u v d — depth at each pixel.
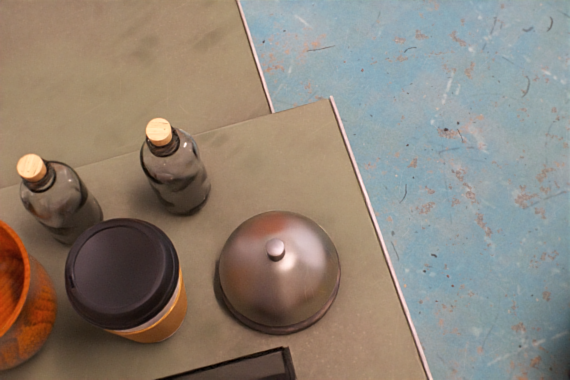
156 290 0.423
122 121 0.596
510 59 1.684
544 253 1.513
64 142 0.591
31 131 0.596
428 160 1.600
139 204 0.558
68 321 0.527
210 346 0.517
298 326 0.507
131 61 0.617
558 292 1.483
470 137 1.616
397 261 1.520
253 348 0.515
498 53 1.691
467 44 1.703
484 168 1.588
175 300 0.454
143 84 0.608
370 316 0.520
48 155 0.587
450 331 1.463
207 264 0.539
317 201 0.553
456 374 1.432
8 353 0.467
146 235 0.435
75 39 0.627
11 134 0.596
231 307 0.514
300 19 1.746
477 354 1.444
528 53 1.687
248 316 0.500
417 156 1.604
